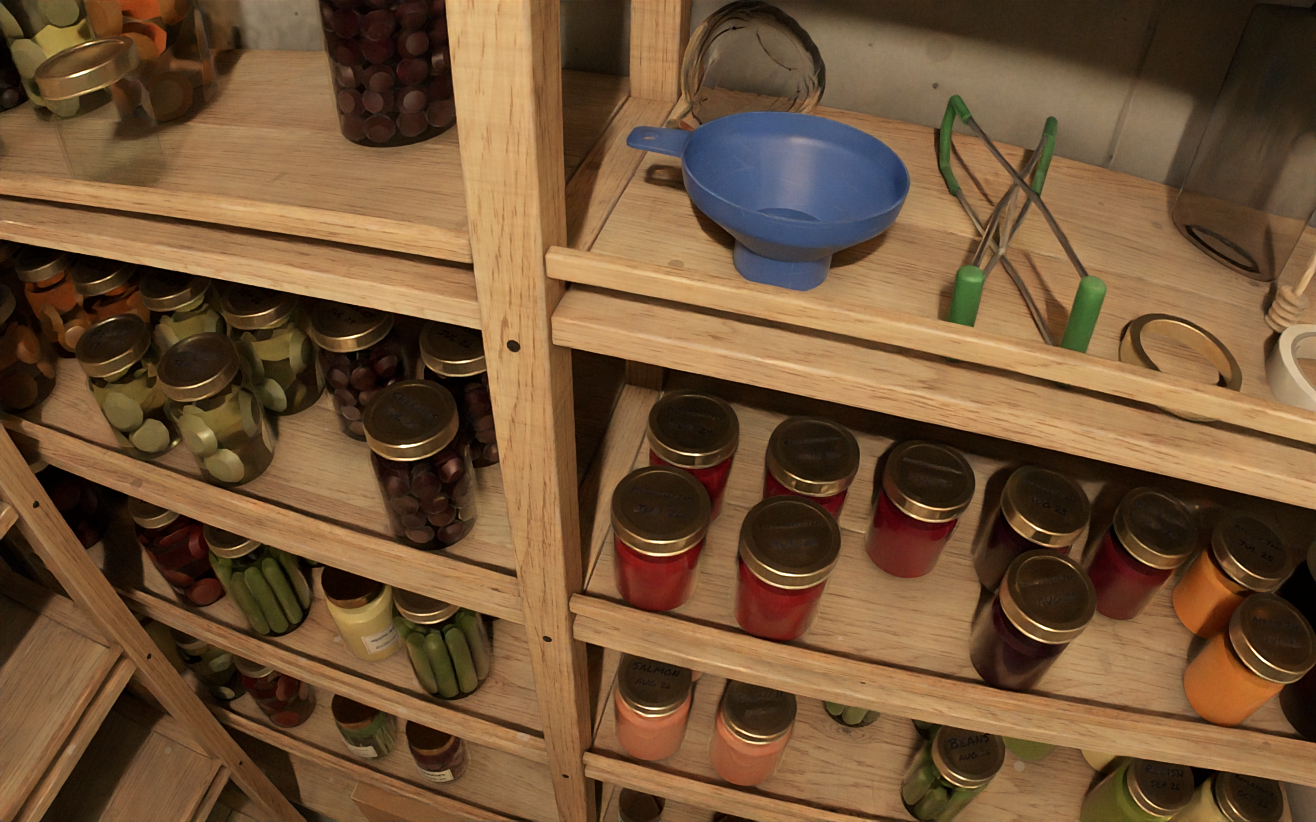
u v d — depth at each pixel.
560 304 0.437
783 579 0.565
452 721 0.852
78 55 0.481
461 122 0.358
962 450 0.778
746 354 0.412
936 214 0.513
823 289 0.451
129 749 1.149
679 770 0.852
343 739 1.199
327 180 0.531
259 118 0.605
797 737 0.879
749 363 0.413
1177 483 0.748
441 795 1.145
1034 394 0.396
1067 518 0.595
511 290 0.418
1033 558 0.569
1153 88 0.532
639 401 0.819
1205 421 0.383
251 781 1.211
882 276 0.462
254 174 0.540
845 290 0.451
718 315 0.433
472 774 1.171
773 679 0.613
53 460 0.751
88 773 1.111
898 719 0.892
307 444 0.768
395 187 0.523
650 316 0.431
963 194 0.534
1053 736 0.572
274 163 0.550
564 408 0.496
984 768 0.720
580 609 0.612
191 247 0.477
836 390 0.409
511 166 0.368
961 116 0.493
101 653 0.911
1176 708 0.576
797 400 0.822
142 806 1.086
